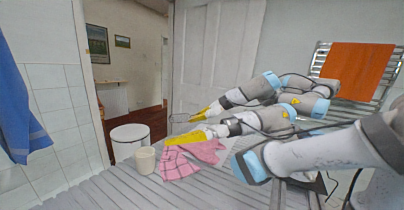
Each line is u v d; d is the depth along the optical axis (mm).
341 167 135
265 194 454
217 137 248
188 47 1331
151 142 1924
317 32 931
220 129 247
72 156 859
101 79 2154
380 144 101
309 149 158
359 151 117
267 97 372
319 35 930
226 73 1201
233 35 1082
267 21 1066
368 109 899
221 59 1190
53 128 743
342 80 862
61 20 652
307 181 462
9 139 534
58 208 357
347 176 1066
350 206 192
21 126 539
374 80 775
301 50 1011
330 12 861
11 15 510
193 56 1329
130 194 427
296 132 243
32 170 697
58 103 737
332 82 422
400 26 709
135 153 505
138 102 2846
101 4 1857
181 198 430
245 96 364
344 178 1081
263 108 309
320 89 392
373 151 106
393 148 95
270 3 1019
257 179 200
